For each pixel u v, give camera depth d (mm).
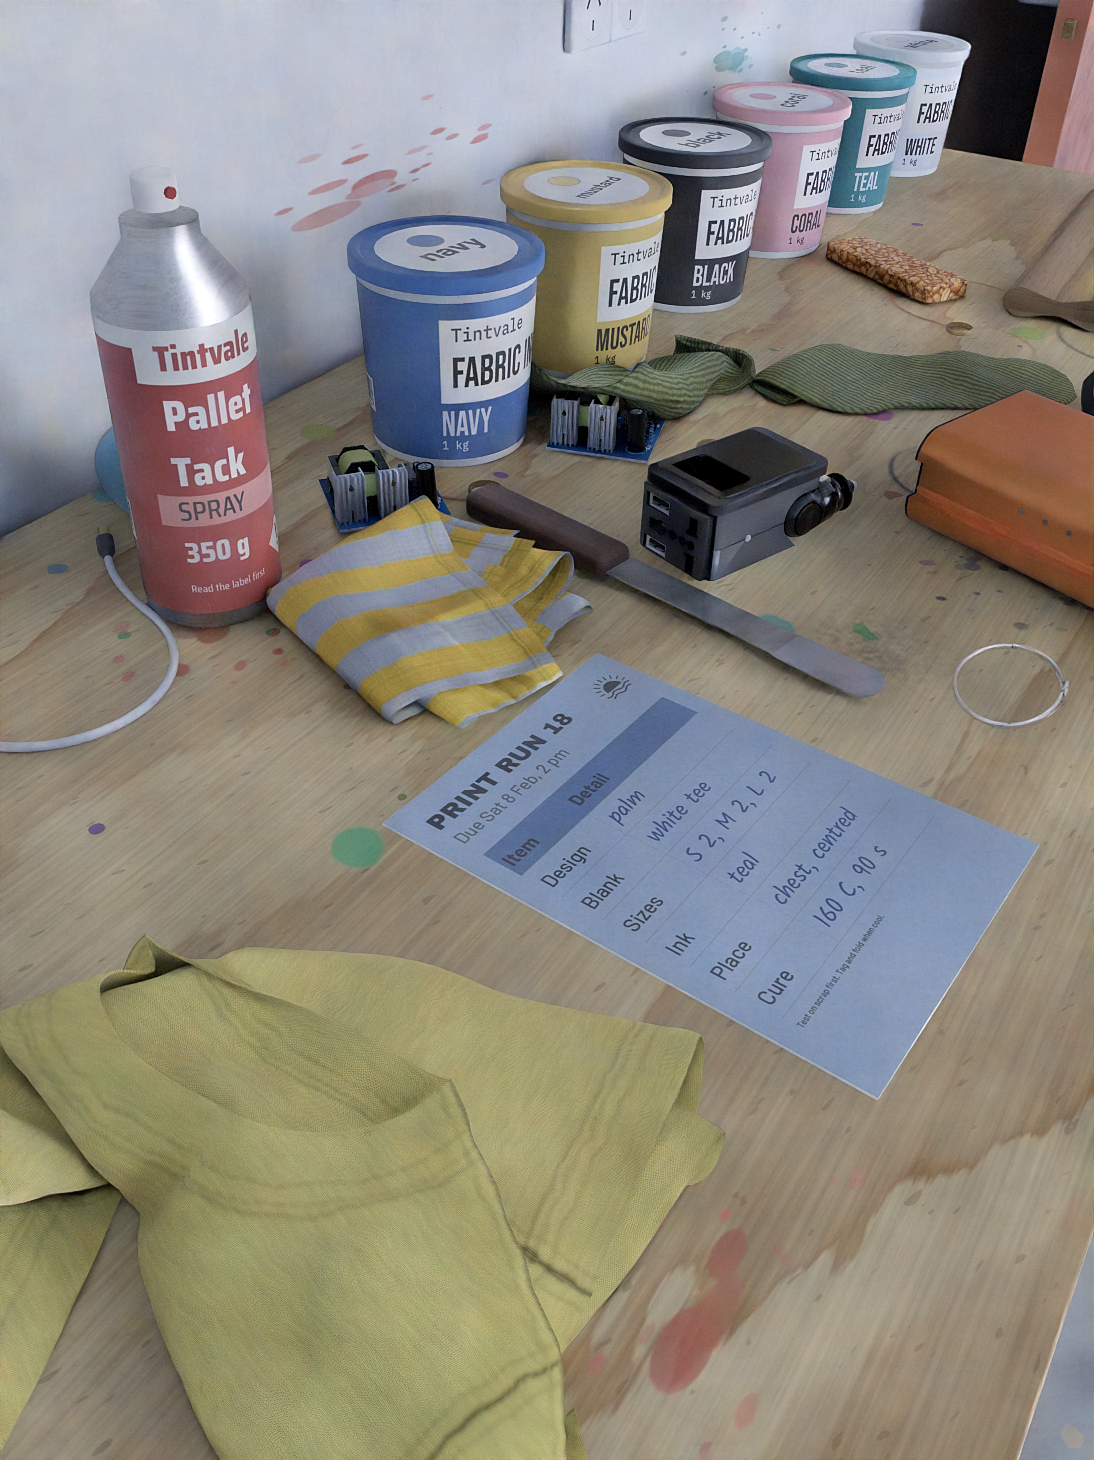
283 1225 338
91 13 626
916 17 1587
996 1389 339
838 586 652
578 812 512
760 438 678
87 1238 362
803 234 1036
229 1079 366
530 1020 412
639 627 618
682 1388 337
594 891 478
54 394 688
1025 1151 396
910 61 1174
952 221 1139
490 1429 314
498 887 478
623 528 692
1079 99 1559
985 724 565
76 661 585
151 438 546
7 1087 375
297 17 739
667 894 477
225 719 554
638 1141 382
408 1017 404
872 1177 388
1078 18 1458
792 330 923
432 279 665
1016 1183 387
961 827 510
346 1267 332
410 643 568
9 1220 357
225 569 589
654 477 647
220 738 544
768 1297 358
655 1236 371
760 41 1248
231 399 547
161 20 661
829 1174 388
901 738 556
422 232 727
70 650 591
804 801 520
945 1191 385
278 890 475
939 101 1205
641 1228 363
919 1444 327
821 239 1088
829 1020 433
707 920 468
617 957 454
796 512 661
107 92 649
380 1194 346
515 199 783
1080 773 541
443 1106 366
